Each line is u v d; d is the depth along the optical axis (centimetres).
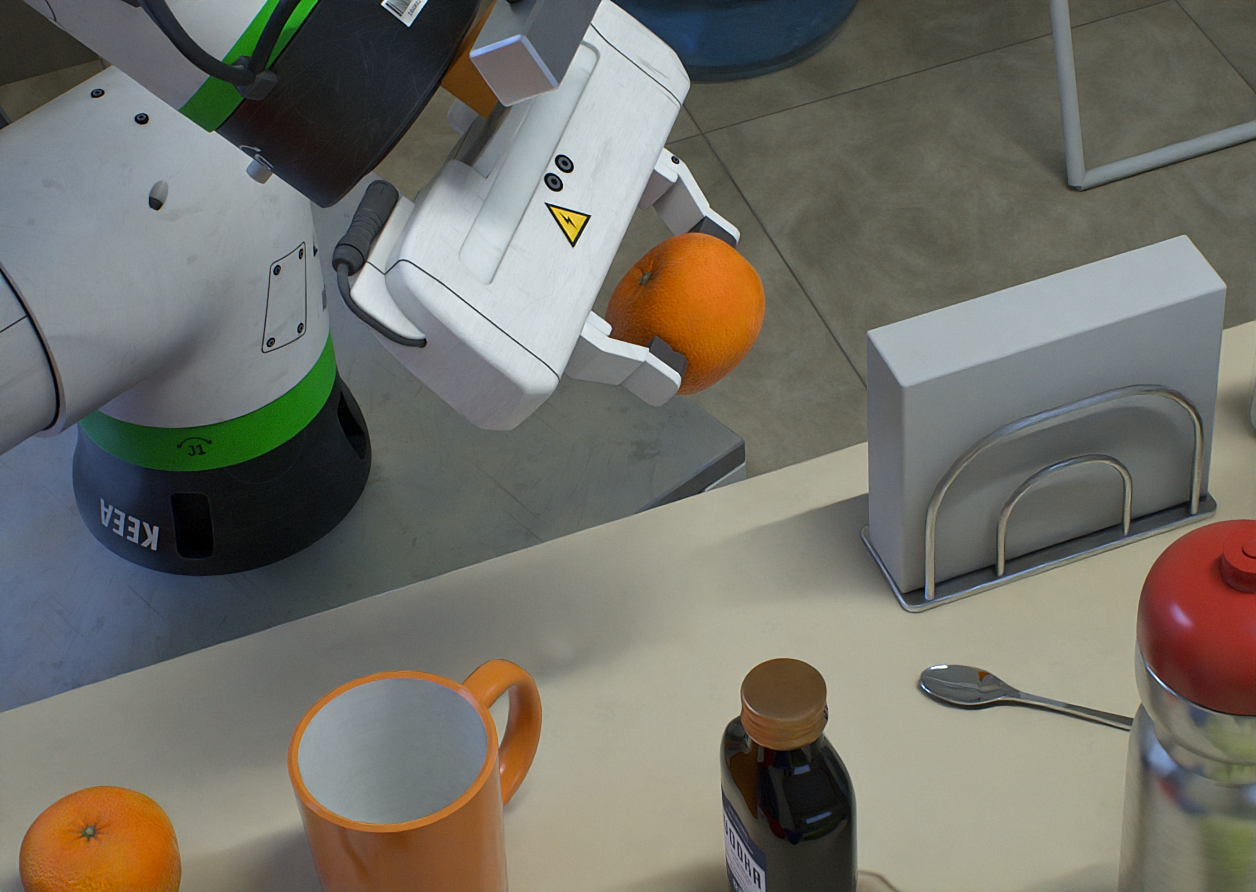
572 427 167.9
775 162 275.1
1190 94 278.5
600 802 130.1
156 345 149.0
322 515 162.5
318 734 122.6
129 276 146.1
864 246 266.5
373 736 124.9
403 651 136.7
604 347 117.1
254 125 115.1
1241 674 105.9
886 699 133.1
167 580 161.6
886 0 291.0
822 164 274.6
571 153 120.2
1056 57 263.8
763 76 283.9
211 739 133.7
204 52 109.6
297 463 160.4
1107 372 132.2
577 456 166.4
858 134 277.2
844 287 263.0
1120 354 131.7
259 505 160.2
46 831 124.7
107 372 147.4
